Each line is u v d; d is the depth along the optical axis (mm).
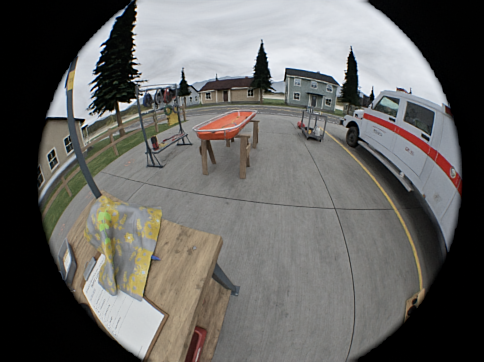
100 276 92
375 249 830
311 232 1172
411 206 1129
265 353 264
